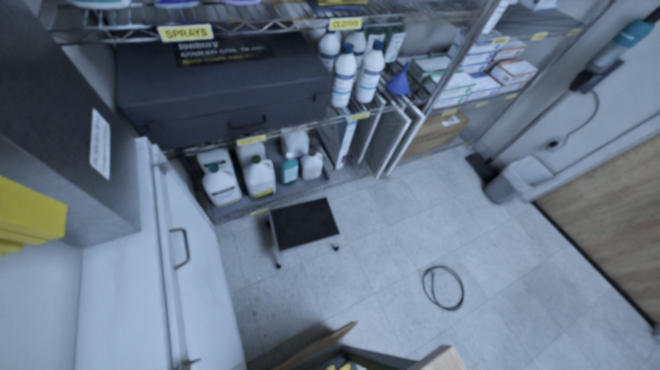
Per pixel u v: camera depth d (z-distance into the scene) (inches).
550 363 46.87
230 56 29.29
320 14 36.39
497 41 37.77
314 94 31.27
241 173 53.73
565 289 56.11
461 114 63.74
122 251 16.17
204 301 22.25
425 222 60.90
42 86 11.64
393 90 42.00
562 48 53.18
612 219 55.92
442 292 51.59
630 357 49.66
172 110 24.73
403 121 43.32
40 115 10.92
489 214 65.28
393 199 63.48
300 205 48.46
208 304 23.08
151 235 17.02
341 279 50.08
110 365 12.95
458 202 66.07
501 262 57.65
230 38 31.58
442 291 51.71
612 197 54.86
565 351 48.50
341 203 60.47
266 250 51.21
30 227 8.42
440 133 61.29
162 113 24.54
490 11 32.36
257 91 27.24
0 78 9.44
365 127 52.76
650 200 49.82
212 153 45.75
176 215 22.12
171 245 18.06
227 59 28.85
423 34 53.93
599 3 46.61
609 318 53.71
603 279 59.07
